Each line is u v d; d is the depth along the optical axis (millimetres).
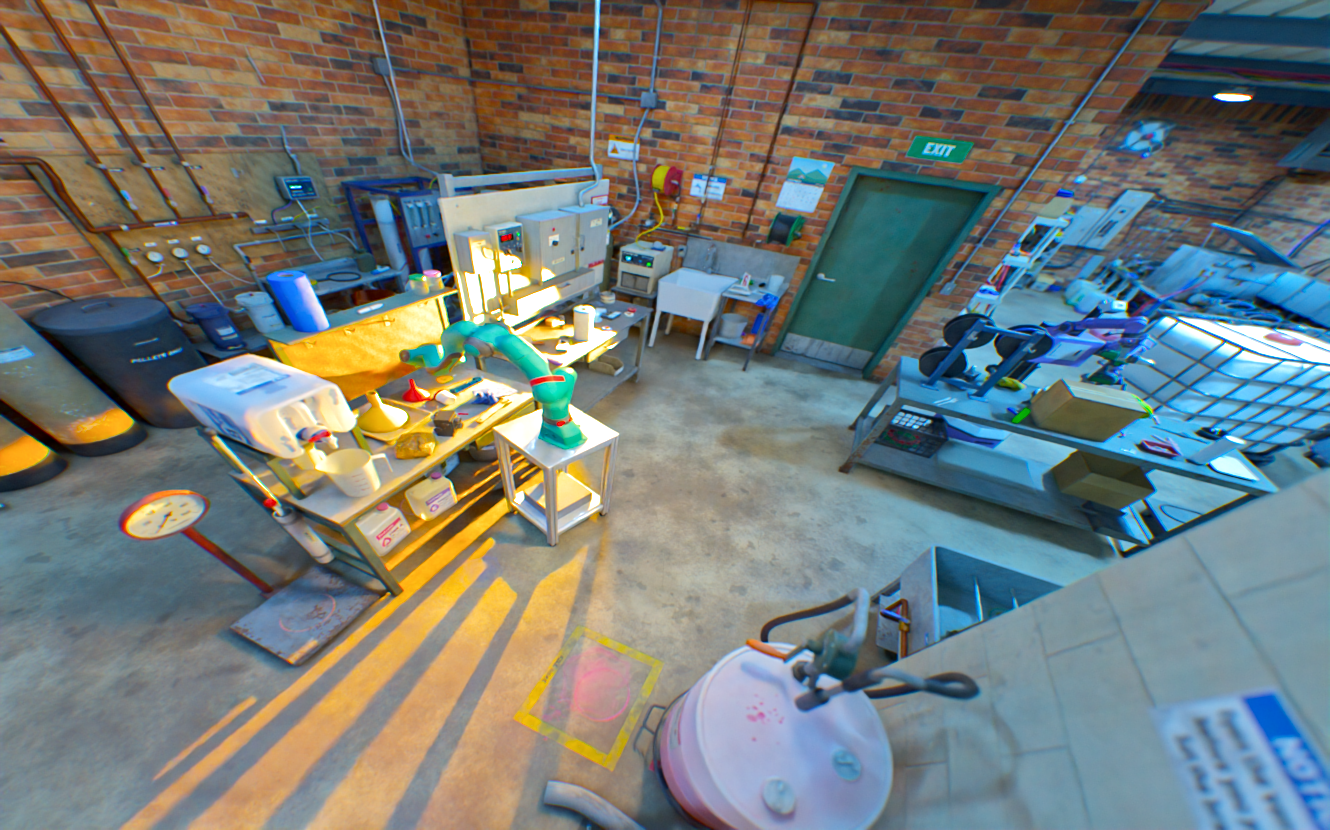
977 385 2623
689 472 2949
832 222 3542
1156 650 771
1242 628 672
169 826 1357
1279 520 695
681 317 4701
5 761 1441
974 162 2985
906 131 3011
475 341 1620
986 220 3170
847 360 4463
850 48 2843
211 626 1847
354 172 3391
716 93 3272
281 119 2862
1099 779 755
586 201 2726
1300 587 632
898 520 2776
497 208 2119
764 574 2340
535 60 3582
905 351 4031
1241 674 646
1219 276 5425
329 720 1620
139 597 1914
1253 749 593
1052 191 2934
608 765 1593
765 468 3064
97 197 2329
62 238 2303
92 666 1685
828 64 2934
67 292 2402
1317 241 5400
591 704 1750
